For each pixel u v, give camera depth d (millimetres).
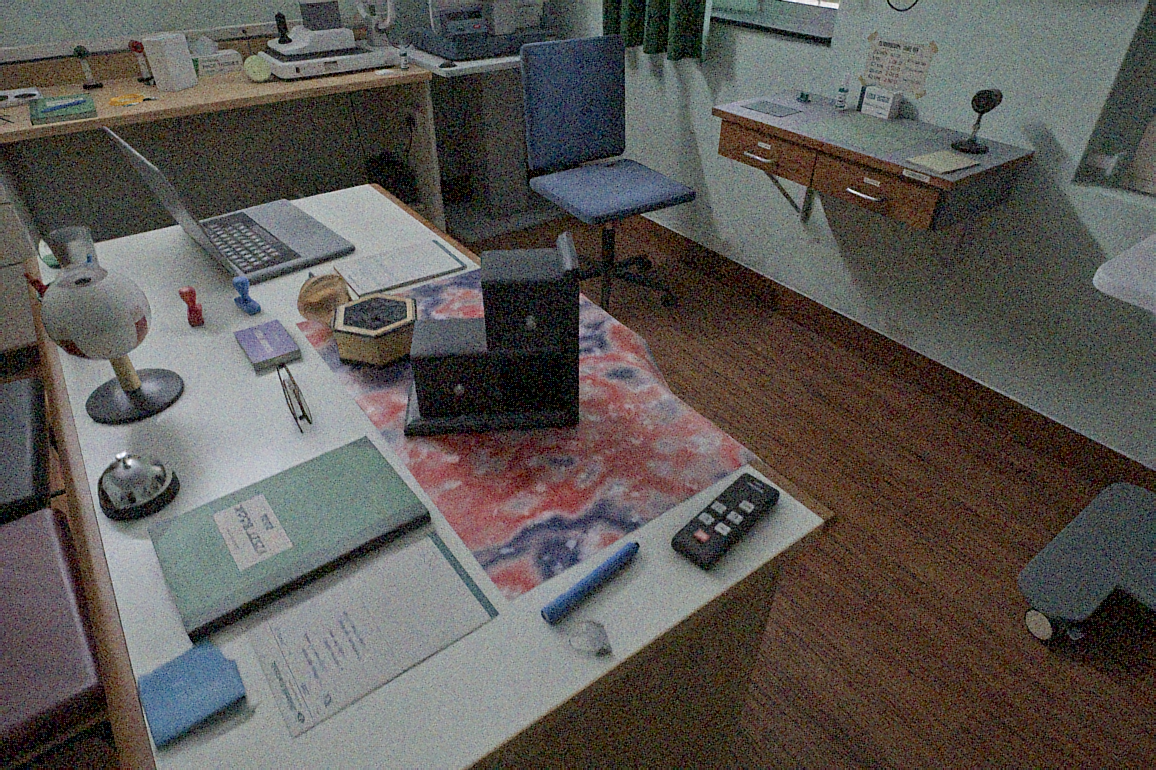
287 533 757
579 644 669
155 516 795
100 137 2558
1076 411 1922
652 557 756
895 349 2308
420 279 1262
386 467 843
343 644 664
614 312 2671
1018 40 1720
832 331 2494
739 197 2646
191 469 859
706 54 2453
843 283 2401
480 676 641
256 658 652
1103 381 1839
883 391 2277
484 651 662
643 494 832
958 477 1950
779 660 1485
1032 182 1809
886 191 1742
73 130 2044
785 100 2153
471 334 899
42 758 889
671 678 822
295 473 833
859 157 1751
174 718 593
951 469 1976
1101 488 1919
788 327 2597
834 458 2009
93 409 937
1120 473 1870
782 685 1439
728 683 963
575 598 697
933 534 1778
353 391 992
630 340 1117
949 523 1809
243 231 1394
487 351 868
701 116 2656
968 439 2084
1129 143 1700
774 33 2248
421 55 2832
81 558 750
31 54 2305
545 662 653
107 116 2081
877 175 1746
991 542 1758
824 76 2182
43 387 1451
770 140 1973
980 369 2107
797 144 1905
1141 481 1834
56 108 2065
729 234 2756
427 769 573
